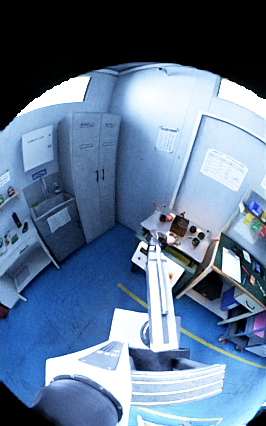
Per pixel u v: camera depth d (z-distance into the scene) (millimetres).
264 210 670
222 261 845
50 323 948
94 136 710
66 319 1050
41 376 433
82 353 111
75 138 579
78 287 1326
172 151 907
